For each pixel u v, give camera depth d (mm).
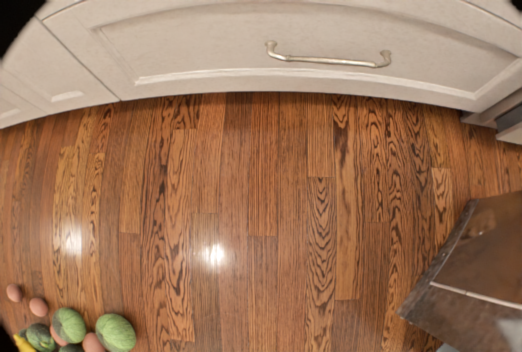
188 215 563
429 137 598
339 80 443
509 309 246
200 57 381
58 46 259
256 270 548
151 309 529
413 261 553
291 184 576
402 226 565
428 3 218
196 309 533
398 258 554
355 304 539
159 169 577
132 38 304
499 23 205
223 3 257
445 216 570
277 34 330
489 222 435
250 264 550
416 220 568
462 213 562
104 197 566
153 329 521
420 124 603
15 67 268
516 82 330
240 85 468
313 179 578
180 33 313
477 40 268
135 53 344
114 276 538
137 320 523
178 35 317
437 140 598
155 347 513
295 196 572
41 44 237
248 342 524
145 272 542
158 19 274
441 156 592
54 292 523
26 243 540
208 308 534
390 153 590
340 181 578
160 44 332
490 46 270
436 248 558
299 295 541
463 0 197
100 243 549
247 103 603
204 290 540
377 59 377
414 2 224
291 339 525
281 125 595
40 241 543
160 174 576
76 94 427
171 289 538
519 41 220
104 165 578
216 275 545
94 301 526
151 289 537
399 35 306
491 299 297
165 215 562
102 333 437
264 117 598
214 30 315
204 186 573
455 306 370
